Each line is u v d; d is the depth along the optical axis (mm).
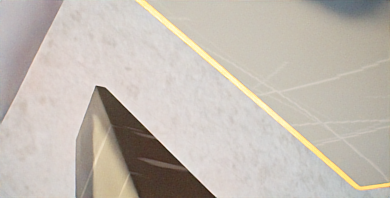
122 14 339
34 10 152
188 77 357
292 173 393
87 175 104
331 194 410
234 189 364
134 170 89
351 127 300
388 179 325
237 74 294
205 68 366
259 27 265
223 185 360
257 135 381
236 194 364
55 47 312
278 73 285
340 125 301
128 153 92
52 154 302
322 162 410
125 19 339
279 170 387
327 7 244
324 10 245
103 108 102
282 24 259
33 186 294
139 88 337
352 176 333
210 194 89
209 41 282
